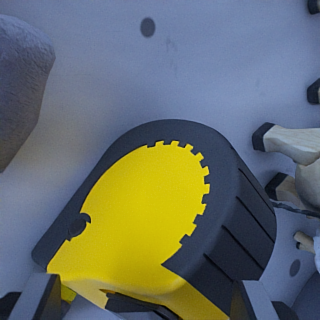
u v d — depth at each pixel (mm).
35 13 165
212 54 224
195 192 155
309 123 290
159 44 203
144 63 200
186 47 213
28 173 176
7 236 177
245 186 151
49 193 184
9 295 118
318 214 220
